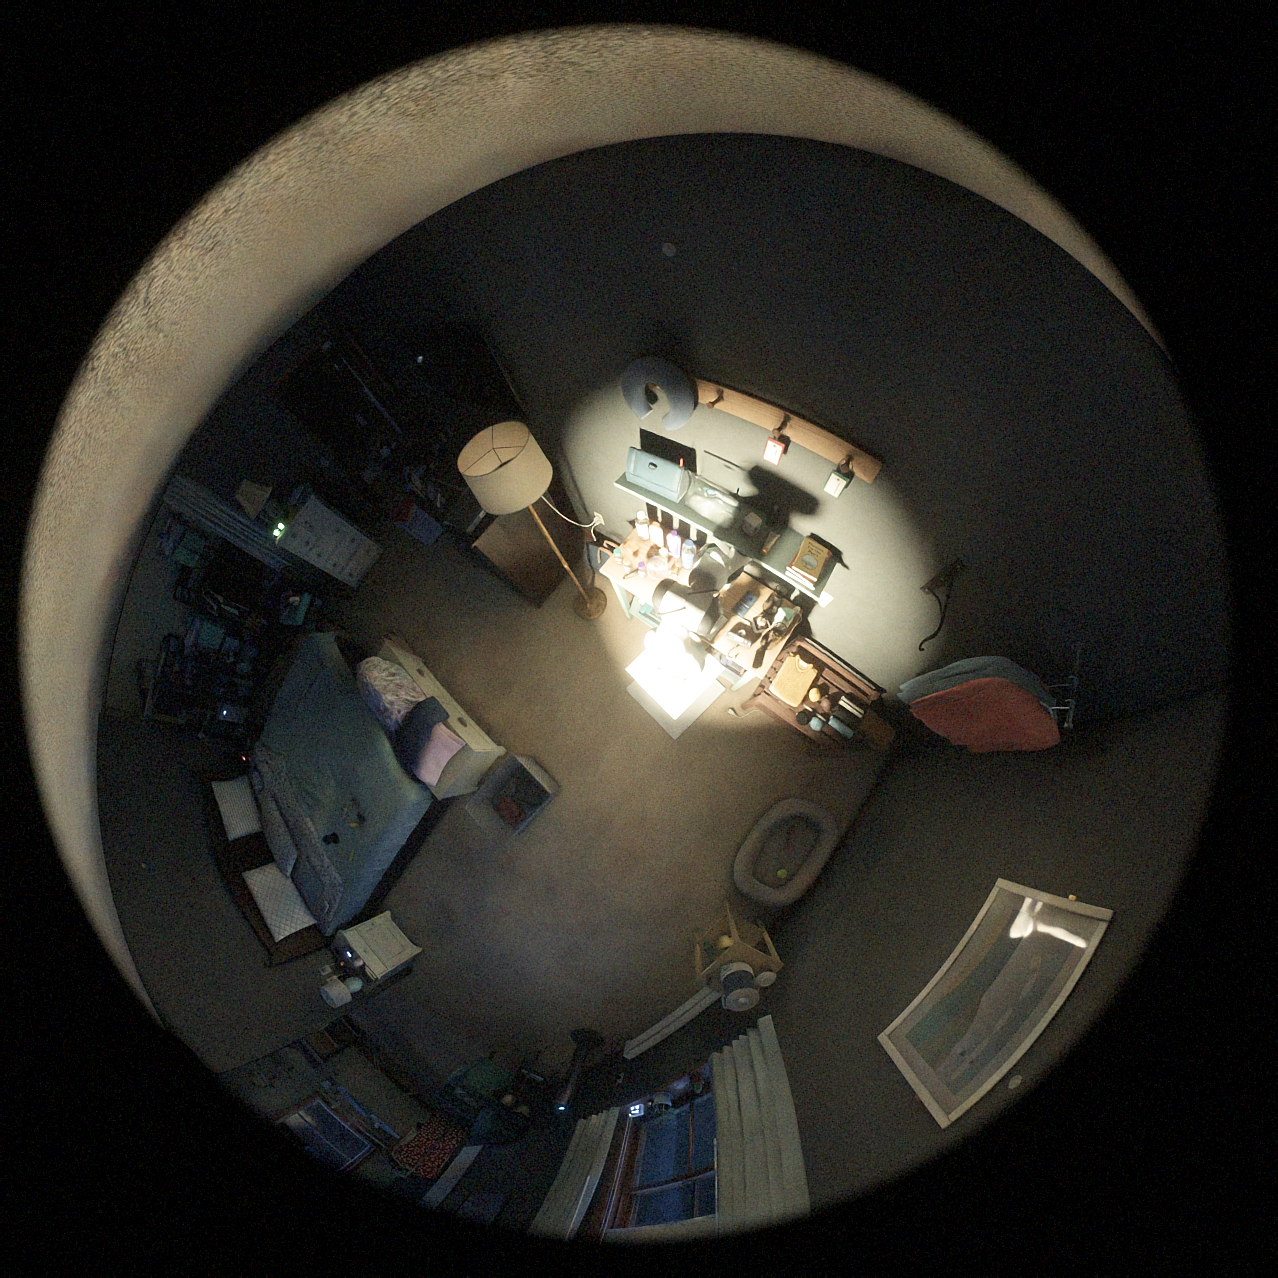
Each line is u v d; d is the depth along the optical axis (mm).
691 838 1954
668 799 2057
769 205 271
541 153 201
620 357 929
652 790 2089
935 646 1018
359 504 2988
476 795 1962
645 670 1609
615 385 1074
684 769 2103
